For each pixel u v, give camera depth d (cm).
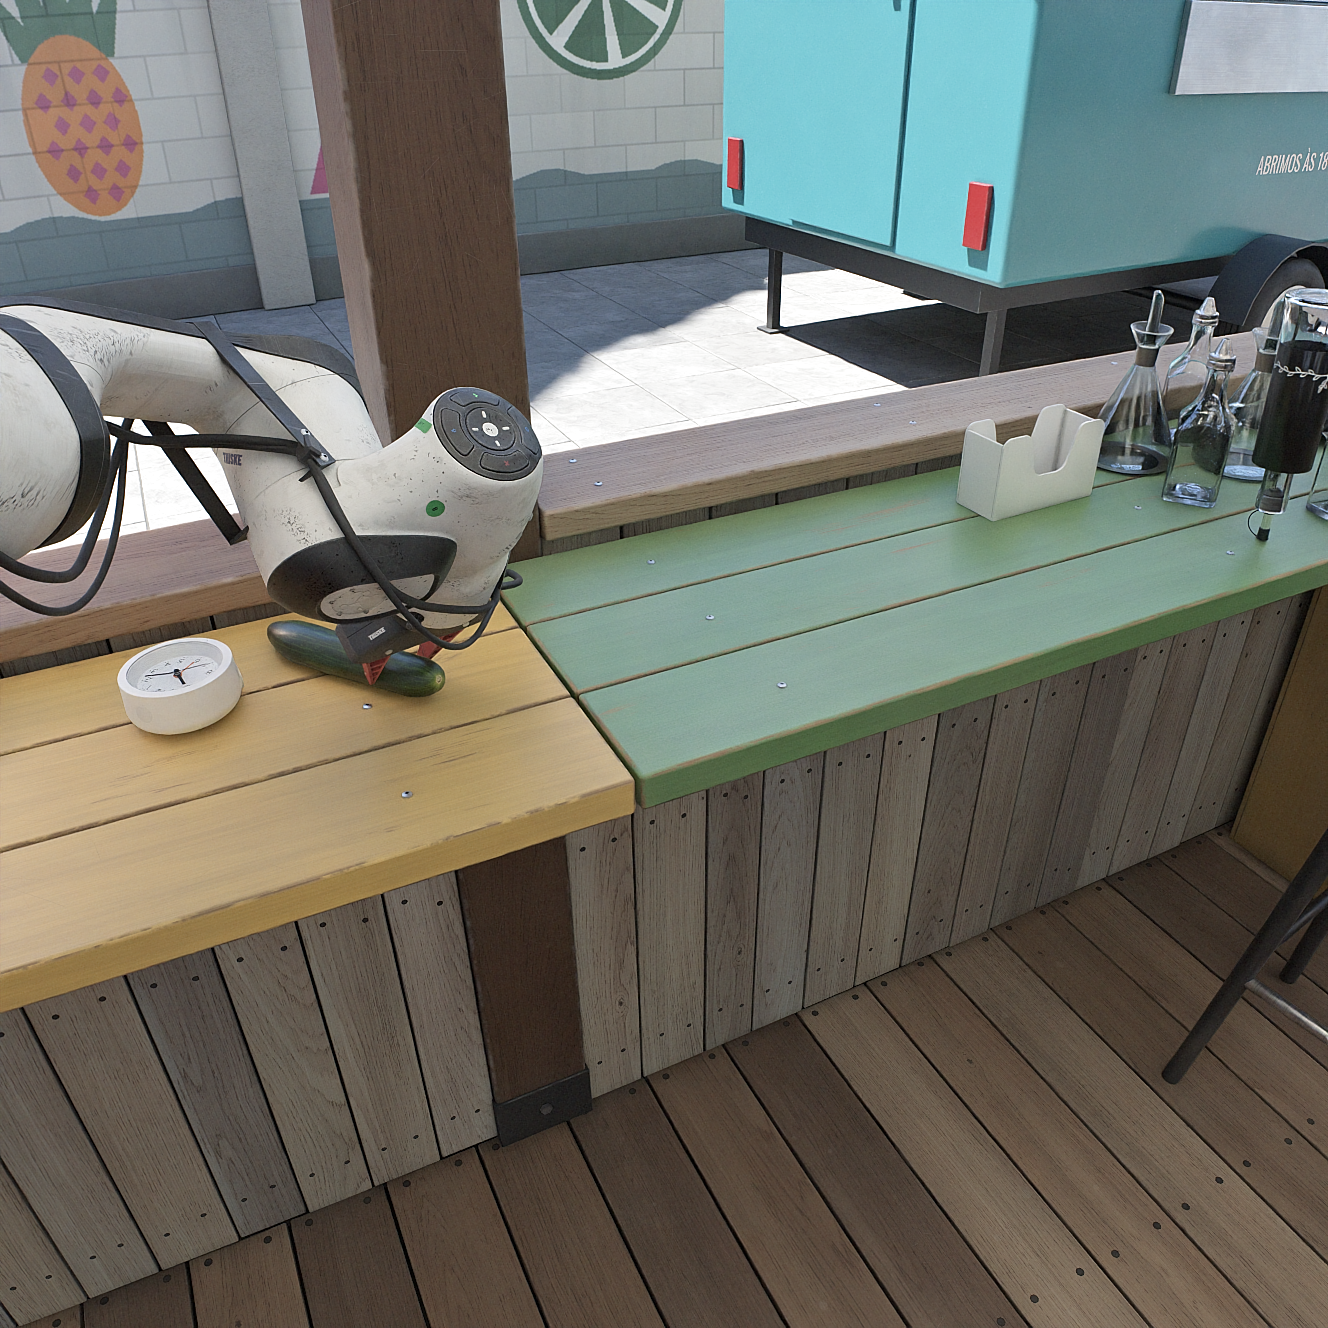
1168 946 190.7
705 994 165.4
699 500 117.9
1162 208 394.5
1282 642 193.0
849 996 182.5
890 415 134.2
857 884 168.6
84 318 51.7
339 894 73.7
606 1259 144.1
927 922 183.3
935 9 363.0
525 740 85.3
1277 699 202.3
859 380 468.4
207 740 85.6
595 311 572.3
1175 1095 164.5
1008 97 347.1
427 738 85.6
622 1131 161.0
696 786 84.3
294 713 88.7
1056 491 122.0
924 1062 170.8
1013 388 143.3
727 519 120.2
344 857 73.9
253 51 522.7
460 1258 144.3
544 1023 149.6
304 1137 140.7
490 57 87.8
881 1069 169.9
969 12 350.7
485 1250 145.2
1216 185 403.2
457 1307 138.6
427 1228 147.9
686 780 83.5
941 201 386.8
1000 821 178.4
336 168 93.3
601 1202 151.2
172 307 569.5
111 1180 130.2
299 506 60.5
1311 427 105.5
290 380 63.0
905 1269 142.4
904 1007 180.3
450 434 61.6
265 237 567.0
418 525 62.8
